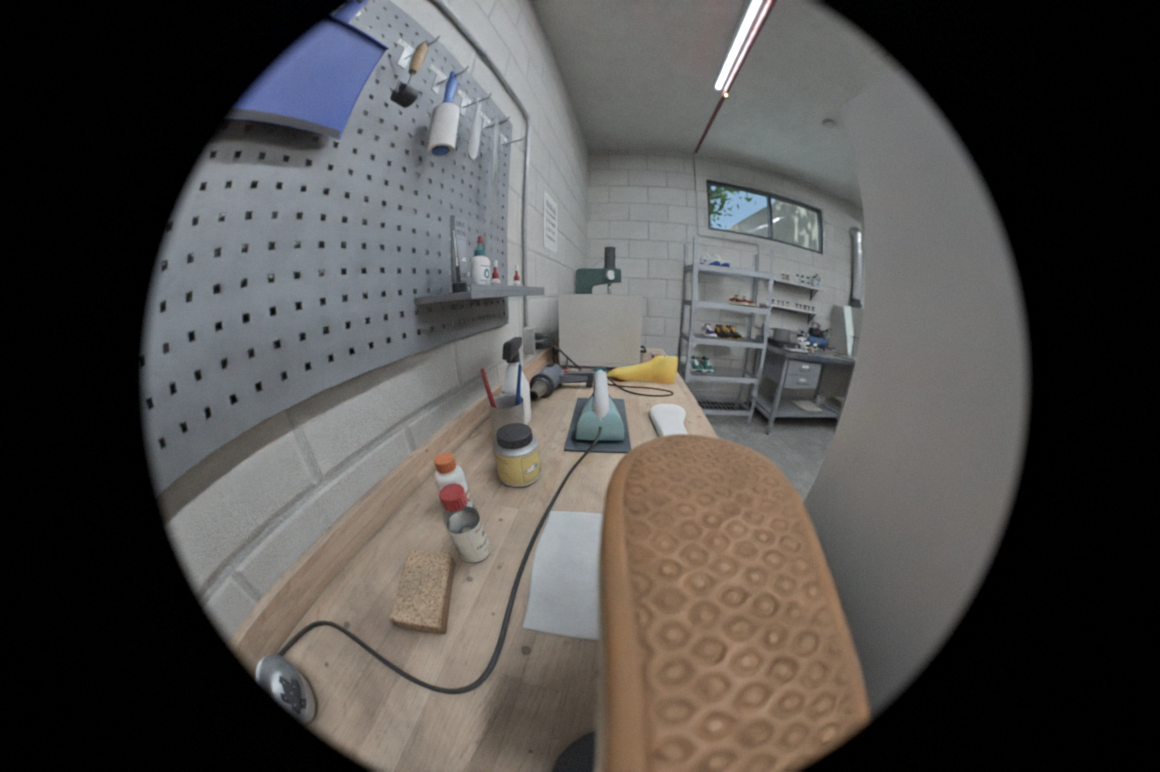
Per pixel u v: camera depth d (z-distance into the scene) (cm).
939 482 8.3
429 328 44.3
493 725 7.9
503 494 41.7
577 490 43.5
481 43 27.0
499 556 29.4
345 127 13.4
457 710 8.5
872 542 16.6
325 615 12.0
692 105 116.7
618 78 98.1
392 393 37.8
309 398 21.4
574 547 31.8
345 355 26.0
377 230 27.4
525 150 76.2
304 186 13.4
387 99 16.7
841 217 176.9
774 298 232.0
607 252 177.5
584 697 12.2
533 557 29.9
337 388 26.3
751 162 179.9
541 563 28.9
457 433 54.8
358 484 28.9
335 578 18.0
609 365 114.3
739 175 193.8
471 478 45.0
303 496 18.5
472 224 52.9
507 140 58.2
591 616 21.7
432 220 39.2
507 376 61.6
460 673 12.9
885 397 20.2
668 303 254.8
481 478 45.3
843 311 197.1
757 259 222.4
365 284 27.8
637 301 103.7
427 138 29.7
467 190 47.5
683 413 67.8
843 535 23.0
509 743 6.2
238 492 8.6
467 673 13.2
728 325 251.2
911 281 13.6
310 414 21.5
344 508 25.2
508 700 11.1
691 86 94.5
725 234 220.7
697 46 54.1
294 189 11.4
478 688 11.8
